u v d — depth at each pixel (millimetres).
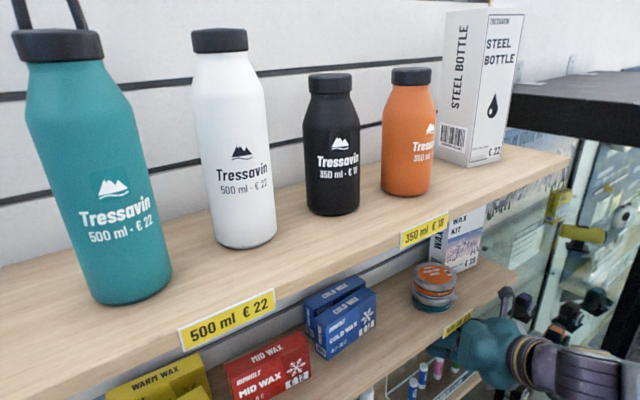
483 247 983
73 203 280
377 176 612
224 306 323
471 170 625
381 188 563
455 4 680
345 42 564
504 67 589
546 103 737
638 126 631
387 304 747
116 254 303
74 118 256
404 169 507
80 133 261
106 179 279
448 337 726
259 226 402
